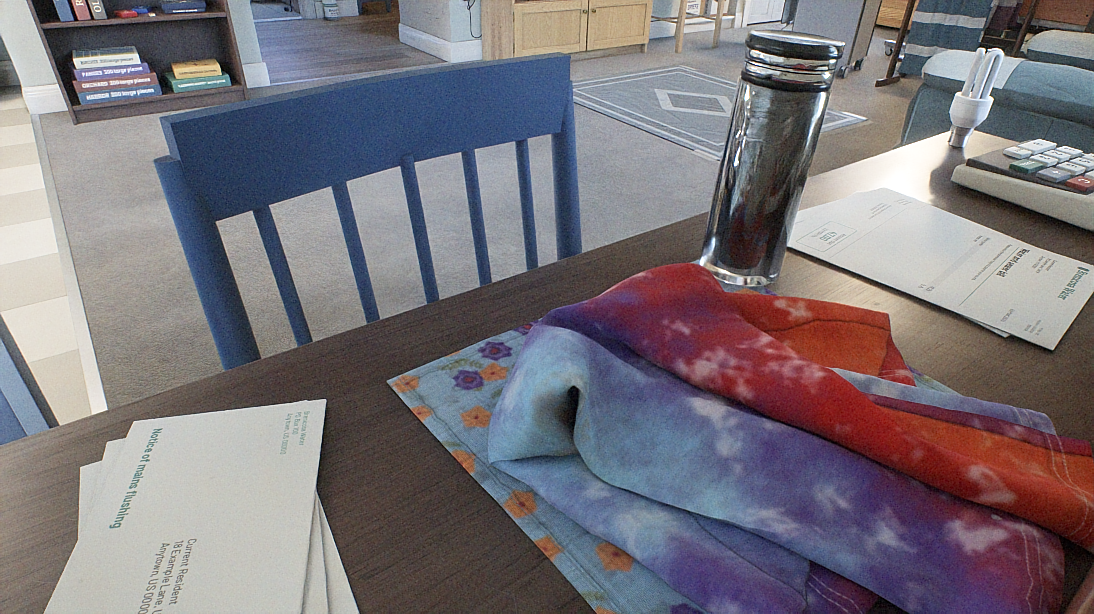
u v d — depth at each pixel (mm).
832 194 700
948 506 332
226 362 520
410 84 560
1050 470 360
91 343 1651
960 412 386
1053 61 2320
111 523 311
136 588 284
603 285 524
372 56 4420
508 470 343
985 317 497
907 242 602
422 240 619
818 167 2902
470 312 485
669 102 3686
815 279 544
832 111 3642
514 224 2315
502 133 641
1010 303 516
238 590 284
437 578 299
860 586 297
